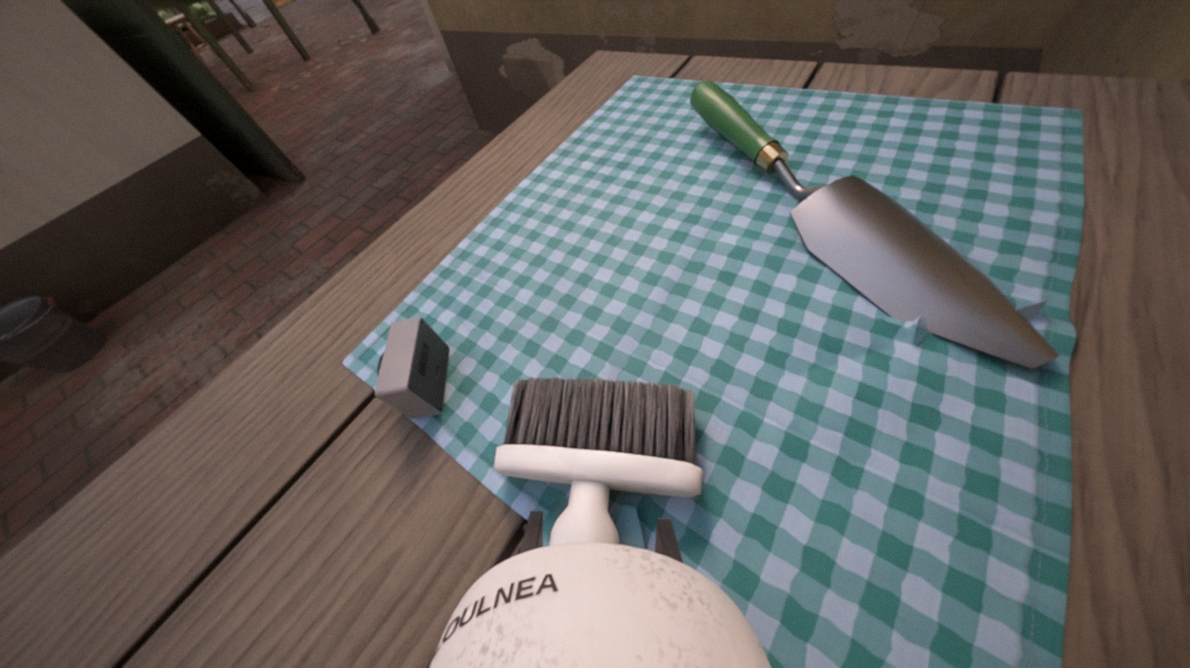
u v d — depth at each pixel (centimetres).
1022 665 13.4
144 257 190.5
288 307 160.8
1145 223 22.0
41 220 161.5
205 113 205.0
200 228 203.4
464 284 30.1
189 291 182.3
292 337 30.6
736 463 18.9
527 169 38.1
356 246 176.9
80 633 20.4
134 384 151.7
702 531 17.5
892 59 98.3
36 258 164.2
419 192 193.6
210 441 26.2
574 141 39.3
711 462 19.1
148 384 150.1
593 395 19.9
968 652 13.8
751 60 41.9
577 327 25.5
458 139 218.6
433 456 22.3
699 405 20.9
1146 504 15.2
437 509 20.5
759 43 112.0
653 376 22.4
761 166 29.6
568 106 44.1
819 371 20.7
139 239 186.7
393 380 20.8
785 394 20.3
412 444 23.0
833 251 23.7
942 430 18.0
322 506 21.9
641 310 25.3
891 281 21.7
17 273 161.7
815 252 24.3
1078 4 75.6
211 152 195.7
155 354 159.9
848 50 101.9
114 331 175.2
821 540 16.5
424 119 243.6
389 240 35.7
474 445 22.1
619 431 18.8
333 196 208.6
